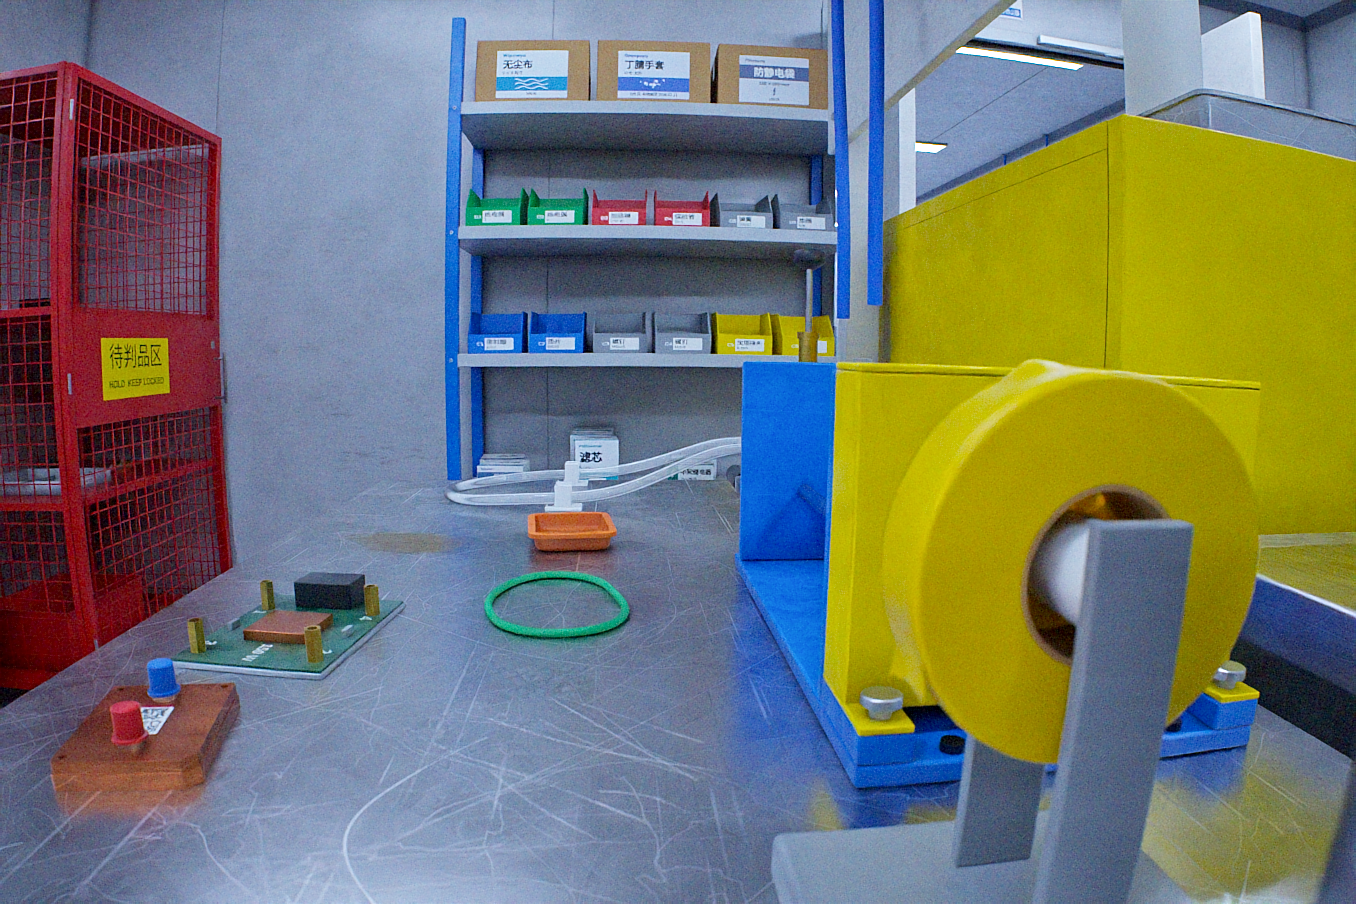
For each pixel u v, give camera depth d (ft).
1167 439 0.561
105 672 1.242
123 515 8.691
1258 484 1.734
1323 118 1.782
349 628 1.459
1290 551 1.501
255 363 8.770
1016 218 2.115
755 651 1.482
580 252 8.573
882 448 1.001
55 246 5.571
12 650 6.085
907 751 0.986
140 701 1.058
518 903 0.759
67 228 5.600
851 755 1.008
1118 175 1.617
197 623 1.321
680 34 8.574
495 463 7.906
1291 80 9.142
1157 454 0.562
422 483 3.294
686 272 9.004
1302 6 8.573
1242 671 1.028
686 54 7.406
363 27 8.272
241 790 0.925
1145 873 0.696
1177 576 0.527
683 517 2.681
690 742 1.123
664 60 7.400
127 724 0.911
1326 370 1.706
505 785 0.991
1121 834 0.557
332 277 8.698
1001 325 2.243
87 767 0.872
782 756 1.083
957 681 0.576
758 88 7.511
